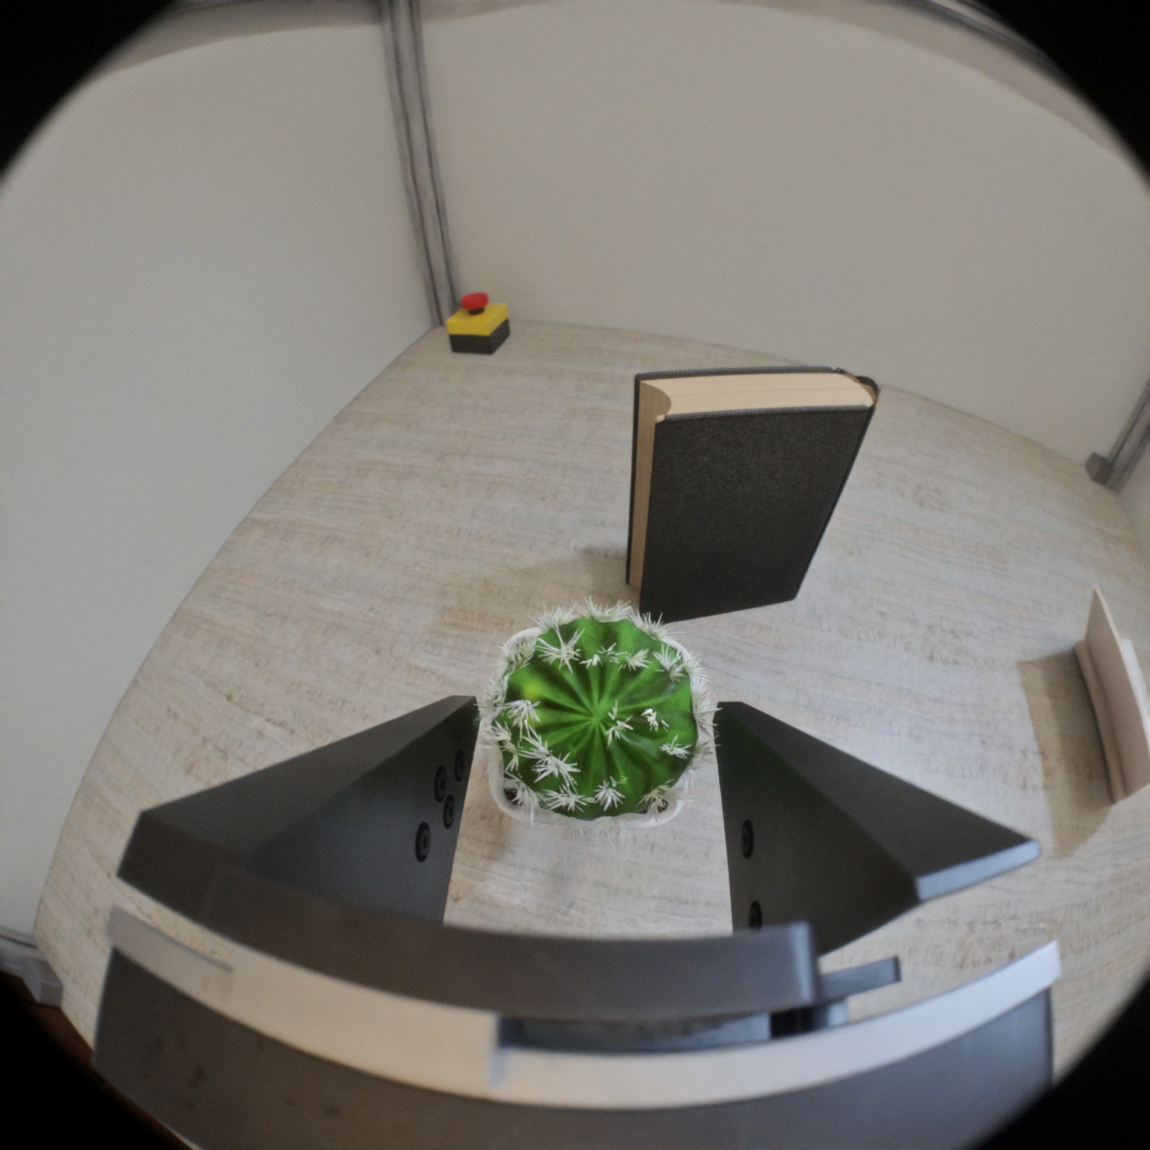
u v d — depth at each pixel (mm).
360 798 64
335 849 55
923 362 574
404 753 82
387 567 454
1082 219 277
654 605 380
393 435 580
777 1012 52
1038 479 509
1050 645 358
